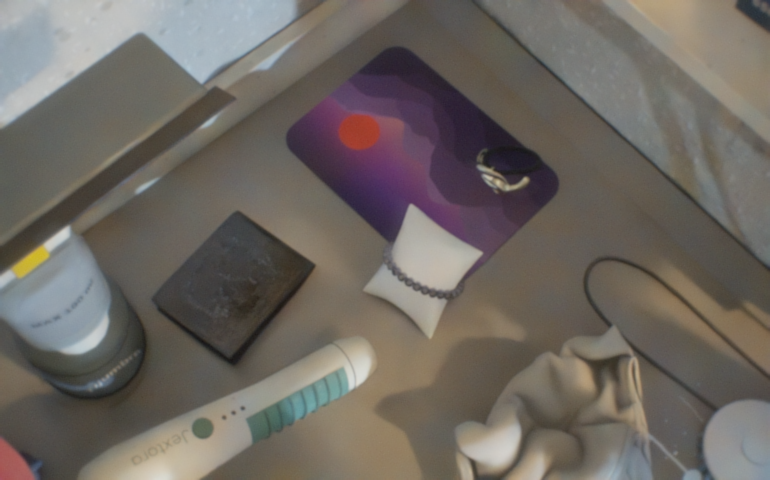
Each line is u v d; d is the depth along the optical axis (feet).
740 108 1.795
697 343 2.838
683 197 3.026
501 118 3.140
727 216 2.948
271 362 2.820
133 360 2.731
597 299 2.893
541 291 2.904
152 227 2.992
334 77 3.204
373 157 3.079
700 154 2.866
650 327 2.858
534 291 2.904
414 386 2.790
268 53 3.004
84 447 2.724
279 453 2.716
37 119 1.961
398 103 3.157
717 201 2.941
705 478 2.684
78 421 2.753
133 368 2.748
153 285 2.916
